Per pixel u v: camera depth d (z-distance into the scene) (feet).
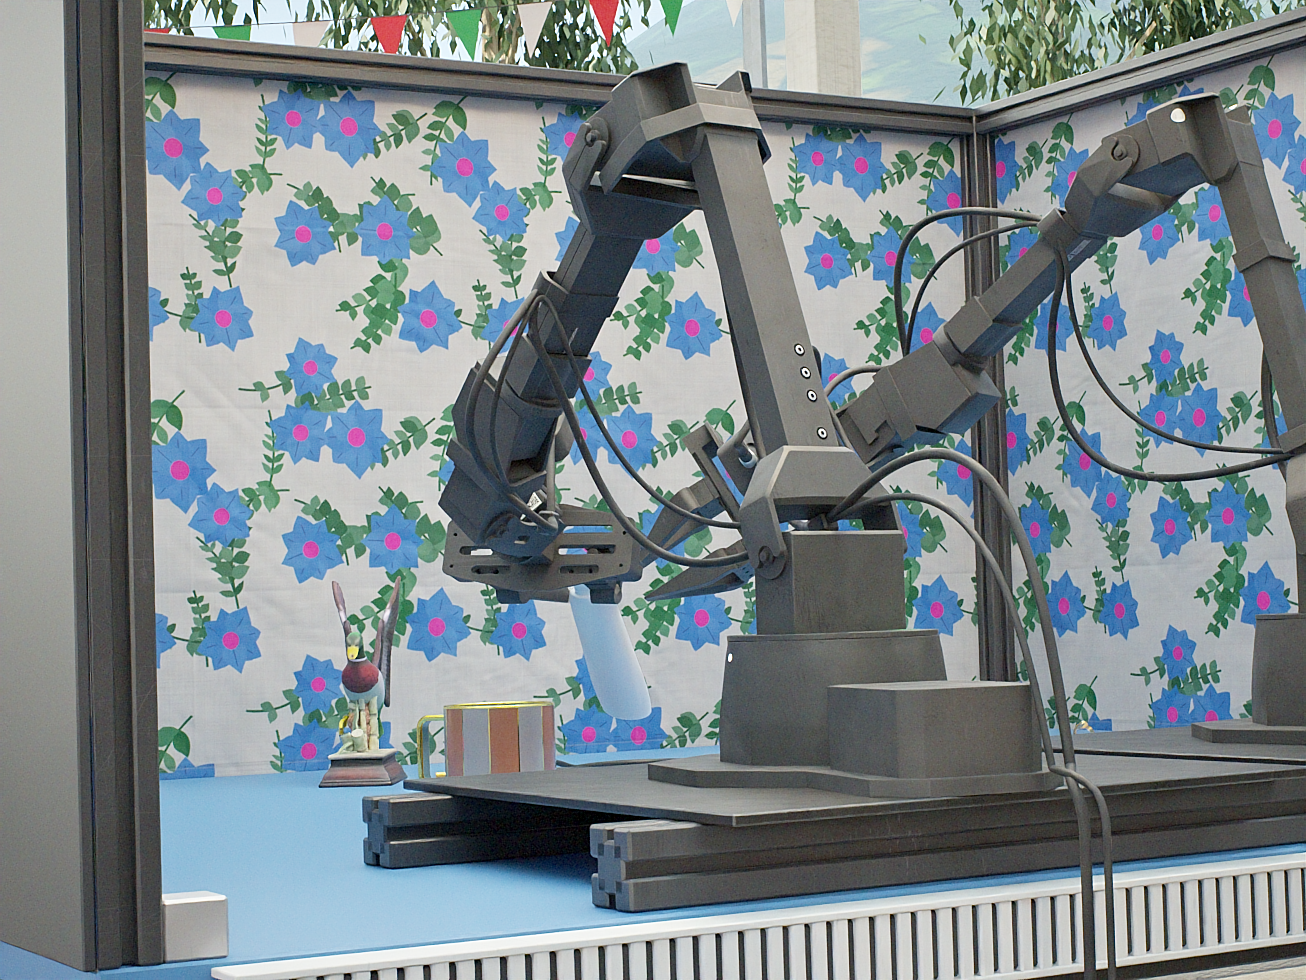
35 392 3.592
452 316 8.170
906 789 4.101
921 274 9.143
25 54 3.637
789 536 4.624
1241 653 8.117
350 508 7.949
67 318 3.456
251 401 7.801
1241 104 5.688
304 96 7.951
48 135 3.535
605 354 8.452
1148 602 8.508
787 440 4.750
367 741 7.188
